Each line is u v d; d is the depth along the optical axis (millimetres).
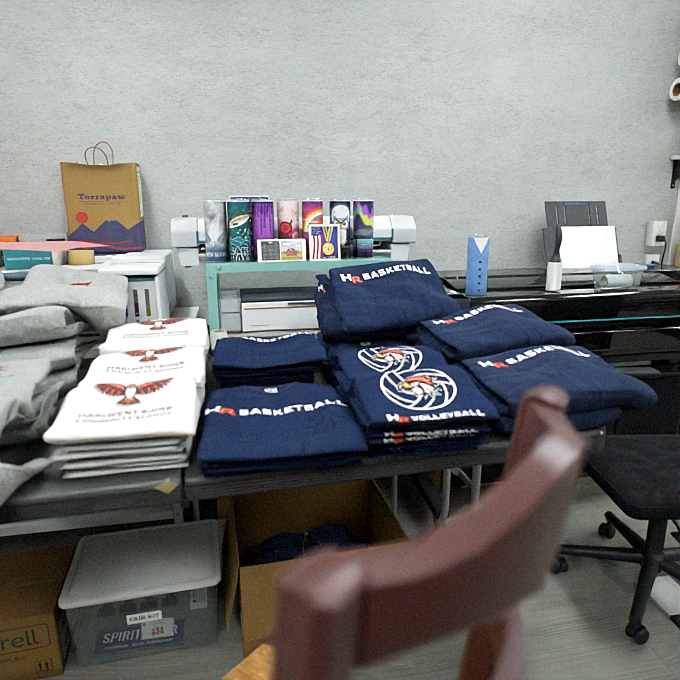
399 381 1172
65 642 1530
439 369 1226
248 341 1601
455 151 2436
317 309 1793
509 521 332
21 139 2116
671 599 1738
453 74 2356
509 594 358
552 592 1789
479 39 2341
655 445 1819
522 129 2468
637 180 2630
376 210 2433
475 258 1920
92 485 993
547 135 2496
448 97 2375
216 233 1839
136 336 1485
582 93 2480
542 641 1593
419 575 308
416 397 1132
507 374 1257
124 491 991
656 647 1570
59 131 2133
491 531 329
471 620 342
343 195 2391
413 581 307
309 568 297
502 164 2489
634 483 1575
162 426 1015
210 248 1852
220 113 2223
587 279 2187
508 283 2113
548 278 2016
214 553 1632
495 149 2467
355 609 294
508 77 2402
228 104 2221
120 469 1039
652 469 1662
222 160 2267
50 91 2096
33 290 1481
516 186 2526
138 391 1117
